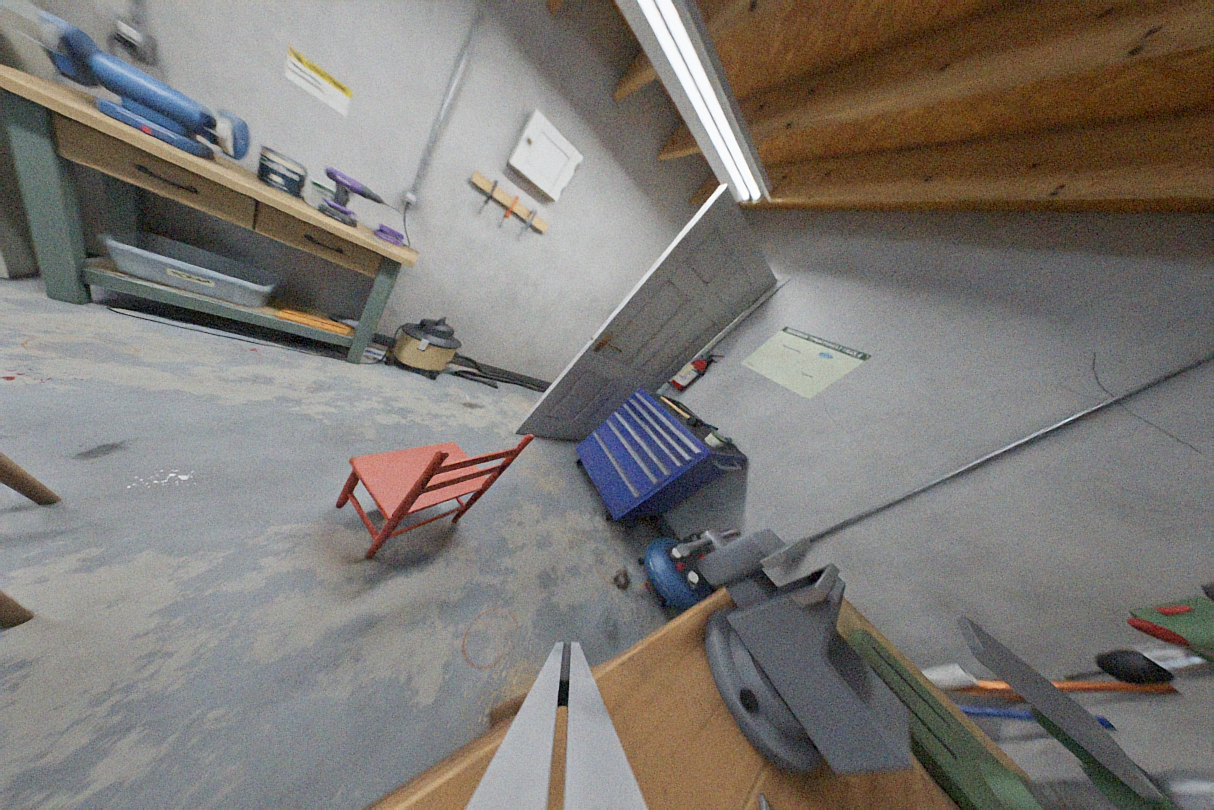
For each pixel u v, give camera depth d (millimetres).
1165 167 687
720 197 1169
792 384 1483
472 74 1235
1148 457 778
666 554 1339
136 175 915
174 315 1255
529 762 68
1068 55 589
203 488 800
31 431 720
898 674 562
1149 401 801
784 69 1091
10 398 753
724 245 1374
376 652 701
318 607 716
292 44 1035
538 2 1160
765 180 1245
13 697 454
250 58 1025
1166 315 822
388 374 1707
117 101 996
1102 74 708
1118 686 685
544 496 1497
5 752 420
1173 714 614
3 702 447
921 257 1265
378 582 822
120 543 641
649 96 1503
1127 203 901
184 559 670
